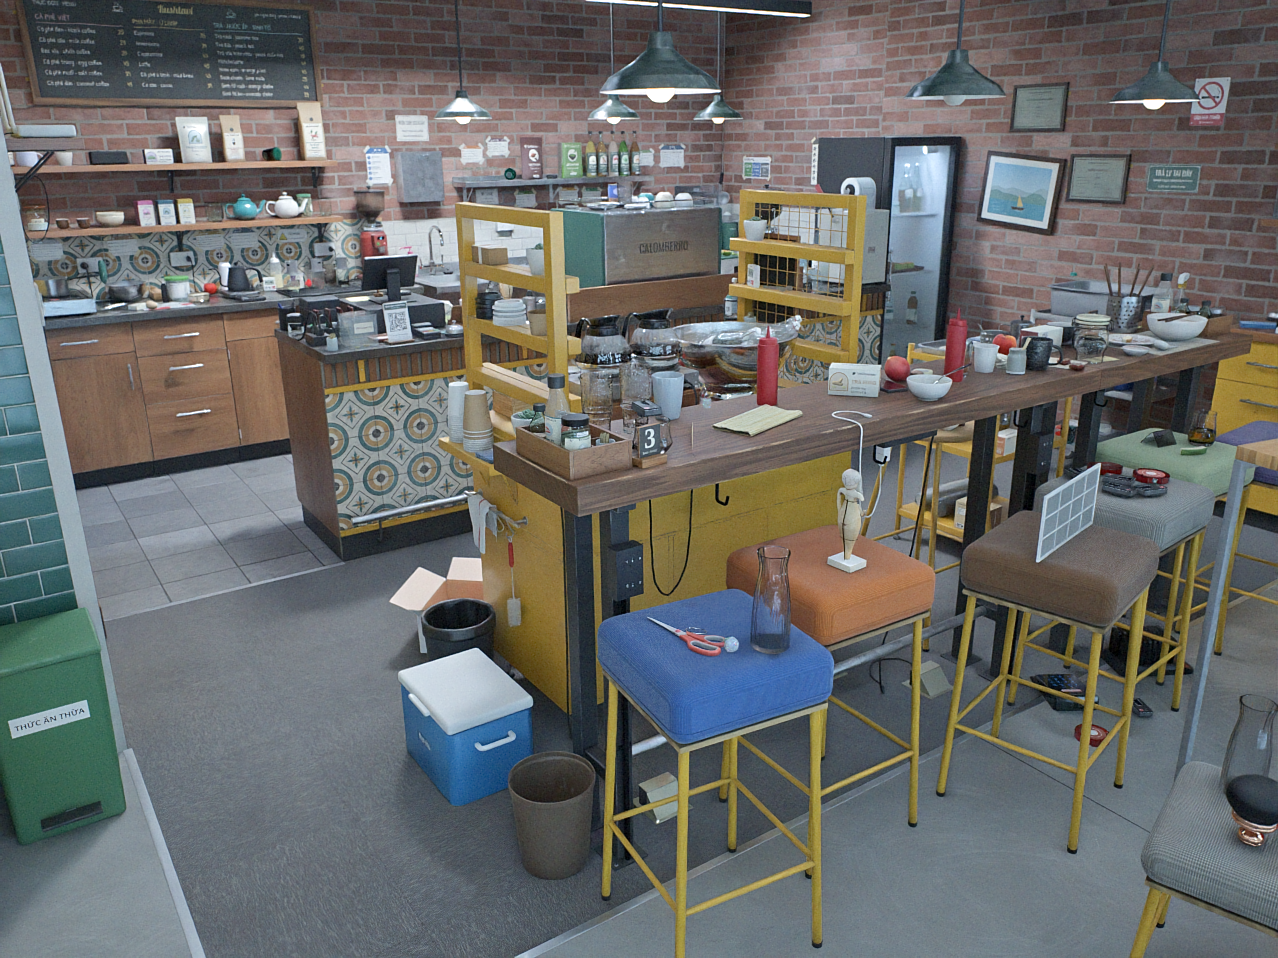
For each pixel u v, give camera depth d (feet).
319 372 13.449
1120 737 8.980
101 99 17.439
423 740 9.290
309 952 7.378
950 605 12.716
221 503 16.606
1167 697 10.591
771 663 6.455
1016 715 10.292
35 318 8.498
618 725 7.871
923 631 10.412
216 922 7.672
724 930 7.541
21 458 8.710
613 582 7.363
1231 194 15.550
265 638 12.060
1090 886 7.943
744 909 7.744
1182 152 16.033
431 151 20.780
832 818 8.767
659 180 24.393
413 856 8.357
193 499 16.810
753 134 24.200
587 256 15.813
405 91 20.412
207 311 17.527
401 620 12.476
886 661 11.378
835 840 8.493
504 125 21.794
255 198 19.331
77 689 8.404
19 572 8.929
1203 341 11.157
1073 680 10.714
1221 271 15.892
